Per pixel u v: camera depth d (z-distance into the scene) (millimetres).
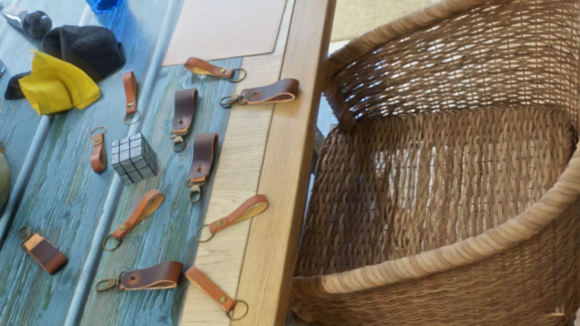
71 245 1733
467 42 1986
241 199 1674
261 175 1696
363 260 1917
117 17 2138
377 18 3035
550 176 1904
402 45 2028
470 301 1661
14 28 2237
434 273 1552
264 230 1612
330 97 2093
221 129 1802
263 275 1553
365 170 2066
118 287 1634
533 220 1475
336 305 1730
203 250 1628
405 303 1693
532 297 1668
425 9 1959
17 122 2010
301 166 1684
